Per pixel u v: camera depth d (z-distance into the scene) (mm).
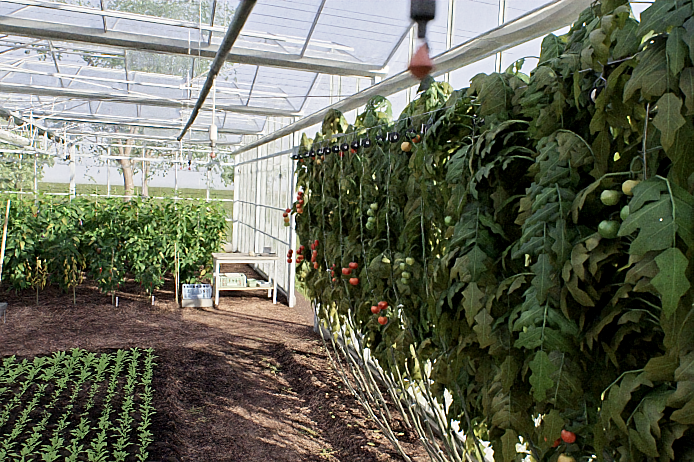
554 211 1871
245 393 4678
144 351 5470
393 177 3711
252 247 11896
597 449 1769
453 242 2335
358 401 4361
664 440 1528
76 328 6491
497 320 2203
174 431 3706
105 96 7112
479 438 2914
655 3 1508
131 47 4348
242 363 5474
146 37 4299
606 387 1853
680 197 1488
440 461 3280
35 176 12589
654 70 1496
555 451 2026
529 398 2276
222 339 6297
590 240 1751
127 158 13176
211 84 1946
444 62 3462
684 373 1431
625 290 1730
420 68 352
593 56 1813
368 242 4294
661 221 1443
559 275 1867
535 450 2195
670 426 1619
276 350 5942
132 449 3459
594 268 1733
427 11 347
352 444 3705
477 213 2363
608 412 1691
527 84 2175
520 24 2695
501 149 2368
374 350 4154
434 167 2812
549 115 2102
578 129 2182
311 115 6422
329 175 5343
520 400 2192
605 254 1731
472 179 2293
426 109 3477
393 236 3799
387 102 4313
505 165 2216
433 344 3556
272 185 9980
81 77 5251
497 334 2237
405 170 3733
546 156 2018
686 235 1416
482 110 2404
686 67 1453
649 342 1796
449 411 3069
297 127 7261
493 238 2348
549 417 1839
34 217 8757
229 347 6001
